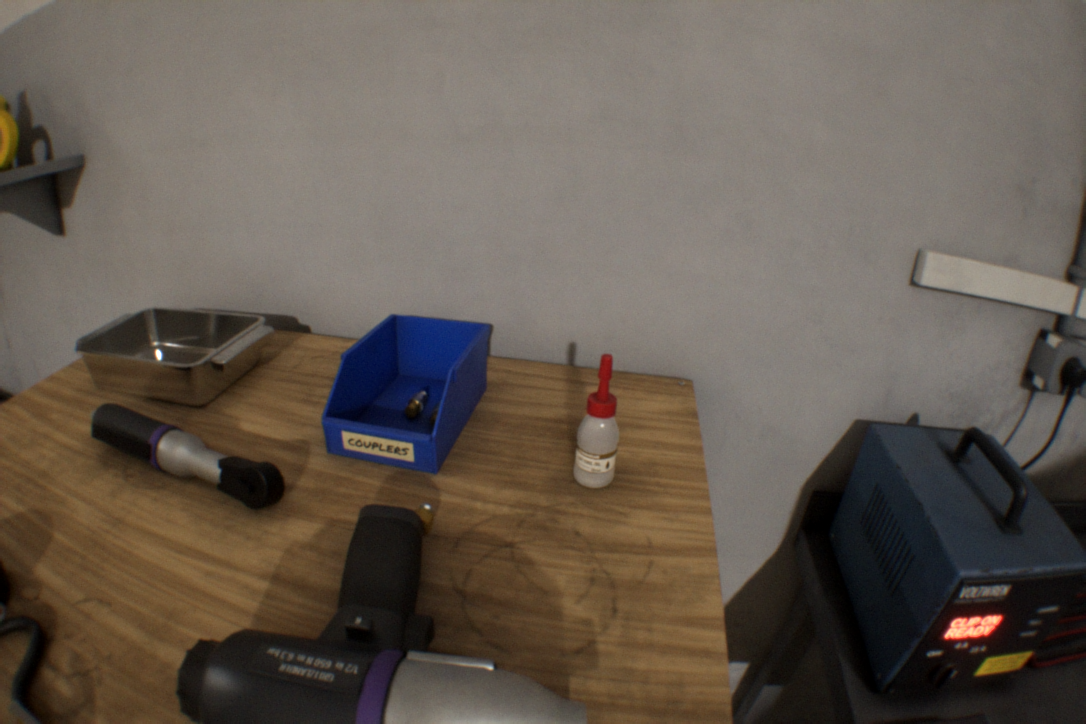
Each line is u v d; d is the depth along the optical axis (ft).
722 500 2.326
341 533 1.208
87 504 1.139
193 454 1.263
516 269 2.085
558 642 0.971
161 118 2.081
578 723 0.649
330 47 1.855
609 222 1.953
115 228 2.367
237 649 0.653
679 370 2.125
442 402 1.453
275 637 0.706
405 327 1.883
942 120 1.558
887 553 1.607
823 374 2.019
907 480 1.587
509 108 1.852
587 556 1.198
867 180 1.709
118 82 2.040
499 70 1.803
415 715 0.605
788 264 1.886
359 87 1.904
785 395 2.083
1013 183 1.567
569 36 1.717
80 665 0.713
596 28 1.690
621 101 1.777
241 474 1.211
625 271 2.013
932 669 1.302
